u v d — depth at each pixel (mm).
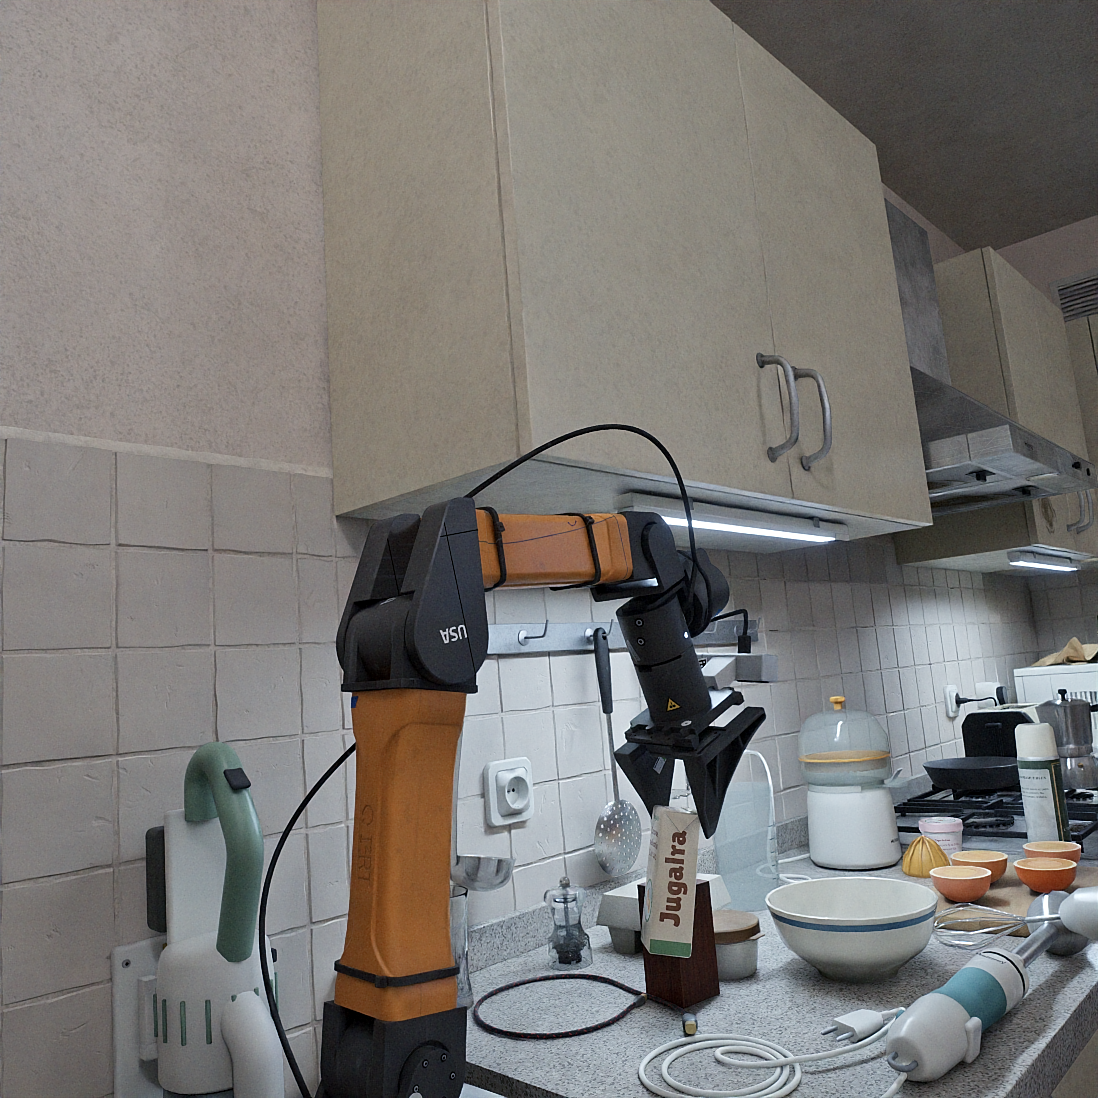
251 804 775
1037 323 2319
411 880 553
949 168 2565
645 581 793
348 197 1078
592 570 720
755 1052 780
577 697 1310
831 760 1446
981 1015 747
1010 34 2003
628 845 1265
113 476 883
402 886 547
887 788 1465
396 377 987
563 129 952
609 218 987
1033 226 2963
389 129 1026
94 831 815
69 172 901
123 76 959
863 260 1506
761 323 1203
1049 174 2632
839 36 1977
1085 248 2928
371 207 1042
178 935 792
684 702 789
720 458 1071
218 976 745
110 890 816
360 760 584
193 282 982
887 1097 676
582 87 991
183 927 796
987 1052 746
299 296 1080
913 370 1755
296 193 1101
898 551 2214
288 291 1070
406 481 963
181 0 1026
